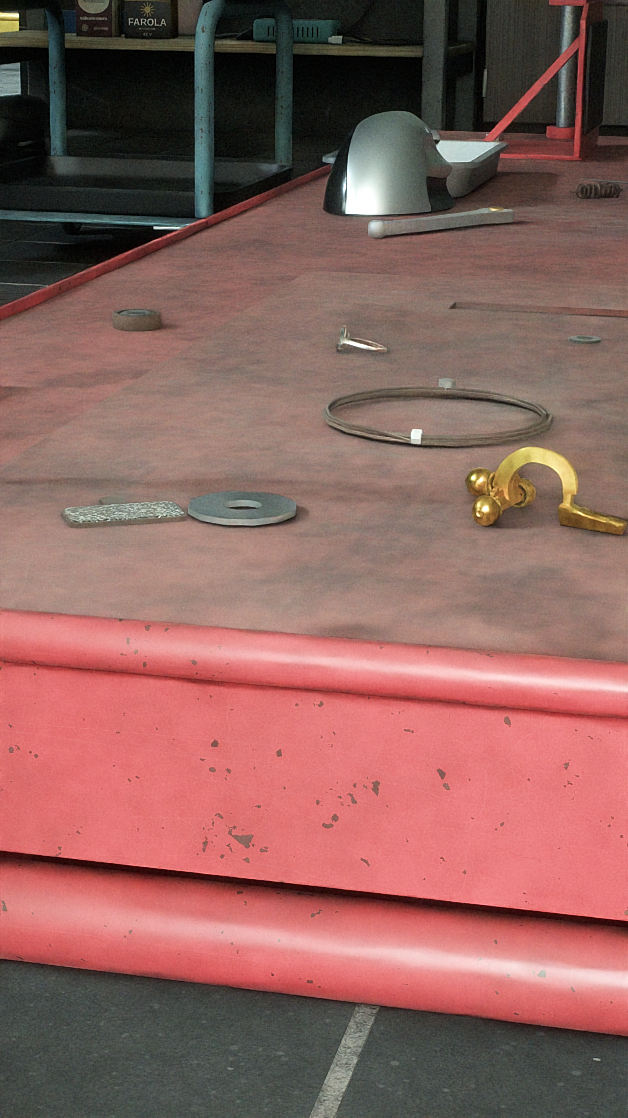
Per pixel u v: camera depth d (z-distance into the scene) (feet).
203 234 4.781
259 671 1.861
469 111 13.460
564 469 2.226
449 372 3.062
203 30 7.248
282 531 2.208
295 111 13.926
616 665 1.805
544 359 3.171
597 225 5.050
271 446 2.587
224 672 1.870
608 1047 2.339
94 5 13.012
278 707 1.920
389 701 1.894
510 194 5.676
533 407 2.777
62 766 1.988
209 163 7.369
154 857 1.993
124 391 2.895
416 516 2.275
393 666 1.833
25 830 2.016
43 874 2.197
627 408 2.836
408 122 5.265
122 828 1.992
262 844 1.963
